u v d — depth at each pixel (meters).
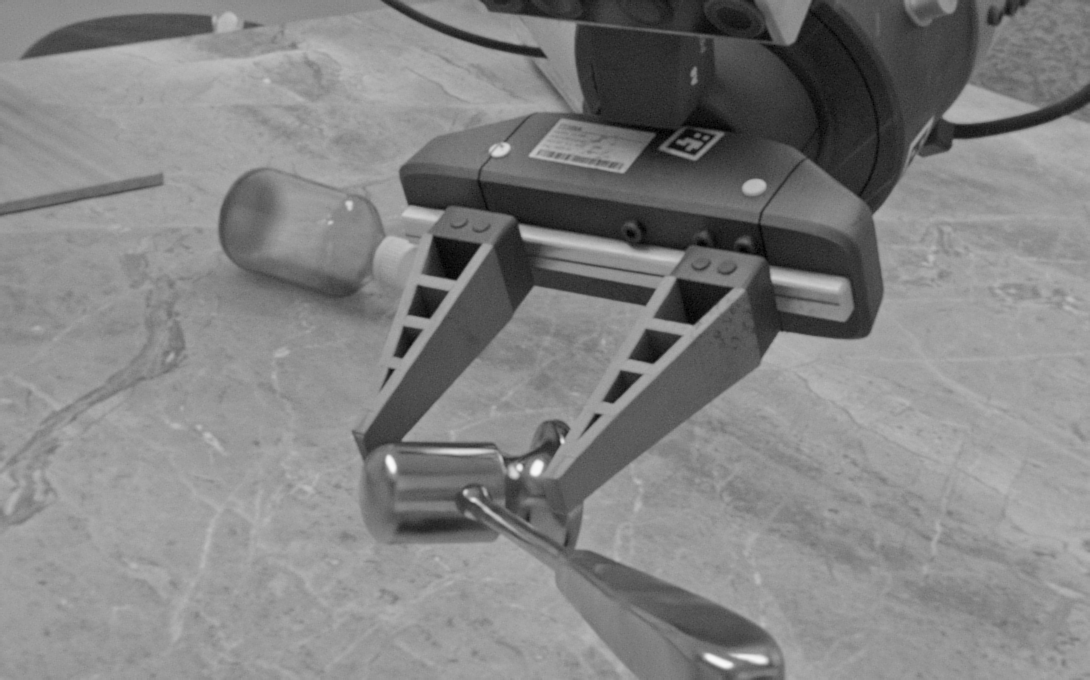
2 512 0.851
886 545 0.871
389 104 1.395
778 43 0.481
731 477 0.920
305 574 0.820
